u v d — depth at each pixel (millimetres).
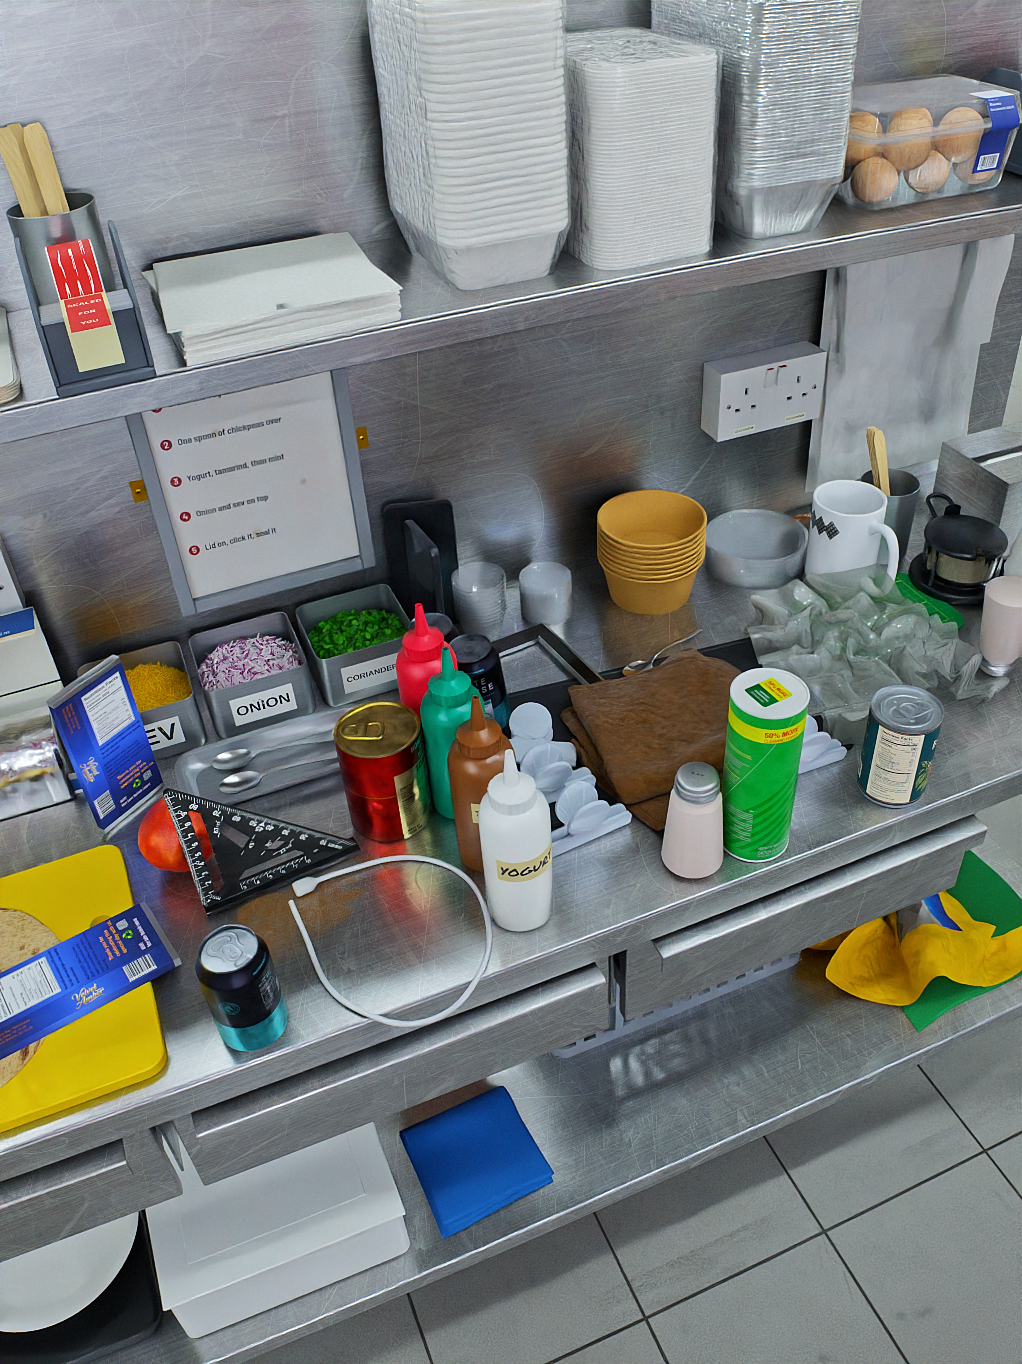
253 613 1277
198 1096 895
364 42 980
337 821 1101
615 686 1205
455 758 968
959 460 1399
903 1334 1516
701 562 1322
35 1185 872
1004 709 1179
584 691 1205
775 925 1062
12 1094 866
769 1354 1507
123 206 981
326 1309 1257
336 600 1287
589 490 1363
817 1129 1764
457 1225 1323
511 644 1299
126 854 1080
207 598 1228
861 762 1082
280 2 936
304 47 964
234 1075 897
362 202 1062
